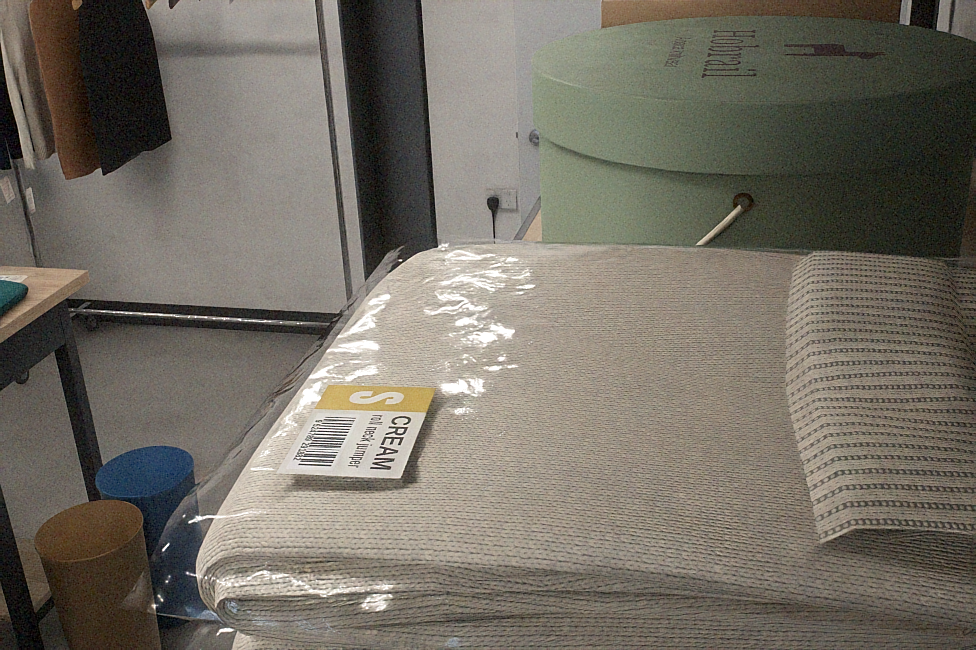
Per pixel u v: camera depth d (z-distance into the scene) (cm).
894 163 73.5
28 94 371.5
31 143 373.0
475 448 35.8
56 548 259.4
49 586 251.5
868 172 73.6
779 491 32.8
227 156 422.8
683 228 76.5
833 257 47.9
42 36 357.6
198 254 444.0
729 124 72.0
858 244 75.7
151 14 405.7
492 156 398.3
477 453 35.5
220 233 437.6
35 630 265.1
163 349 440.3
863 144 72.2
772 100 71.4
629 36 94.8
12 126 379.9
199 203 434.1
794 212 74.2
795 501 32.3
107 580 246.9
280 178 421.5
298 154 415.6
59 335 268.0
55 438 377.9
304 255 433.0
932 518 30.0
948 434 34.3
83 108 381.1
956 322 41.6
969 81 74.9
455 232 414.1
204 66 409.5
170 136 412.6
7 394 410.1
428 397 38.7
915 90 72.3
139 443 372.2
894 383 37.7
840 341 40.3
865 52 84.1
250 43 401.6
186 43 407.3
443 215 412.4
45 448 371.9
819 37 90.5
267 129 414.2
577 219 83.0
